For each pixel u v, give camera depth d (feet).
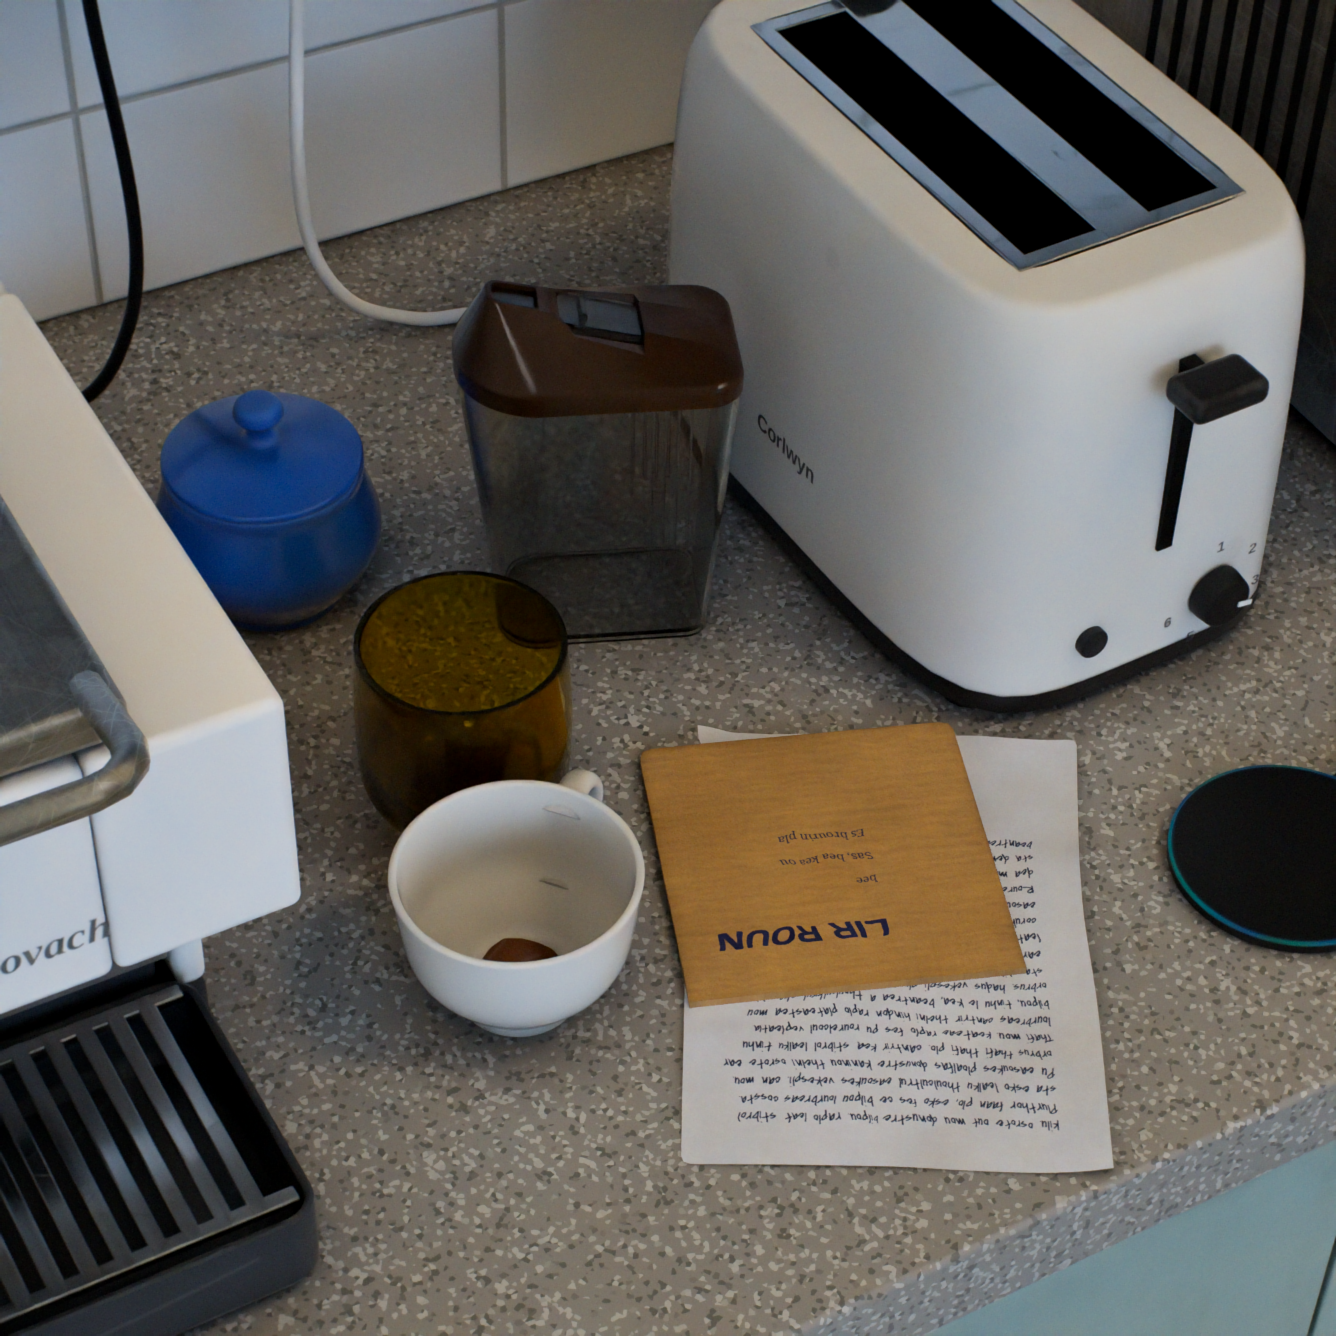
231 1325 3.229
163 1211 3.284
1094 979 3.635
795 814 3.786
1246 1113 3.502
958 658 3.877
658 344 3.734
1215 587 3.910
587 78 4.663
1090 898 3.728
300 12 3.989
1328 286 4.193
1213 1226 3.923
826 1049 3.532
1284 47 4.104
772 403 4.005
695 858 3.722
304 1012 3.537
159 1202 3.293
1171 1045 3.569
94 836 2.736
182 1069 3.281
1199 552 3.891
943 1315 3.407
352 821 3.757
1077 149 3.951
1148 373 3.624
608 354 3.710
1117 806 3.842
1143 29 4.379
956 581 3.801
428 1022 3.536
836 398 3.851
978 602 3.800
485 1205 3.356
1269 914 3.697
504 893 3.602
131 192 4.029
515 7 4.508
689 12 4.685
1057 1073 3.524
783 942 3.632
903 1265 3.328
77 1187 3.166
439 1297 3.267
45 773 2.659
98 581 2.837
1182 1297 4.010
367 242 4.609
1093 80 3.874
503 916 3.605
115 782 2.531
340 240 4.609
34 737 2.626
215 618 2.809
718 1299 3.284
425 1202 3.355
